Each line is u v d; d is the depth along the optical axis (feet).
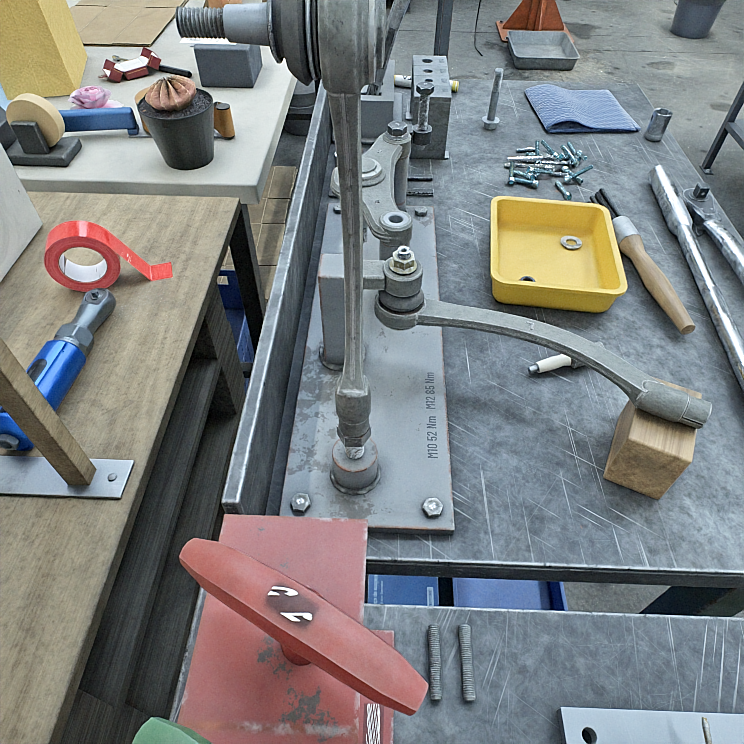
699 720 1.055
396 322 1.461
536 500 1.390
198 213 2.651
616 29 11.983
